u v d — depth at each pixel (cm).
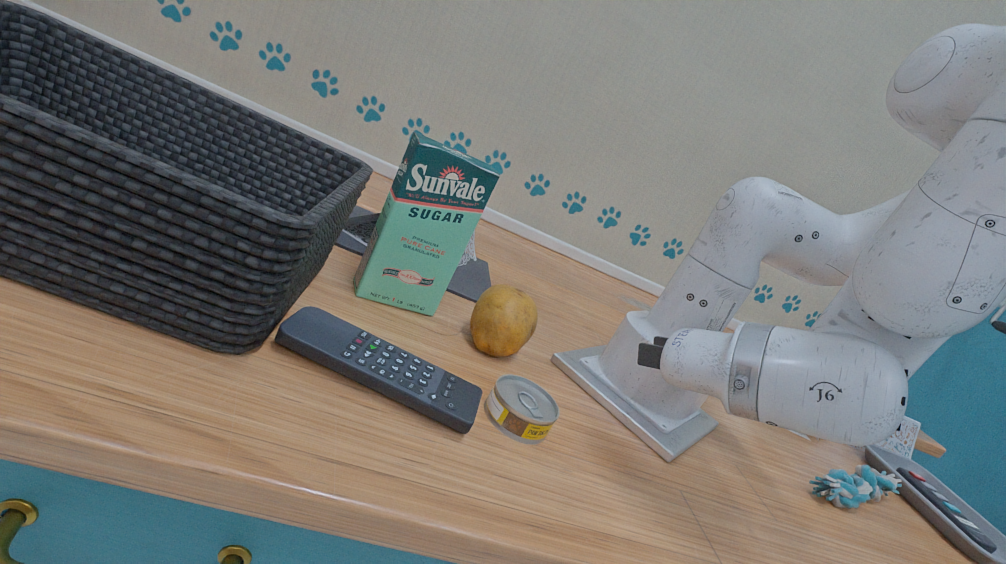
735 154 113.1
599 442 50.0
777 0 101.5
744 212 52.7
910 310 32.1
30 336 30.4
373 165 103.3
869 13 104.8
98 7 88.2
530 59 100.1
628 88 104.6
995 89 31.6
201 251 32.6
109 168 30.3
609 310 92.9
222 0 89.9
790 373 36.4
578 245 117.1
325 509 30.3
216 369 35.0
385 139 102.7
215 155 51.9
